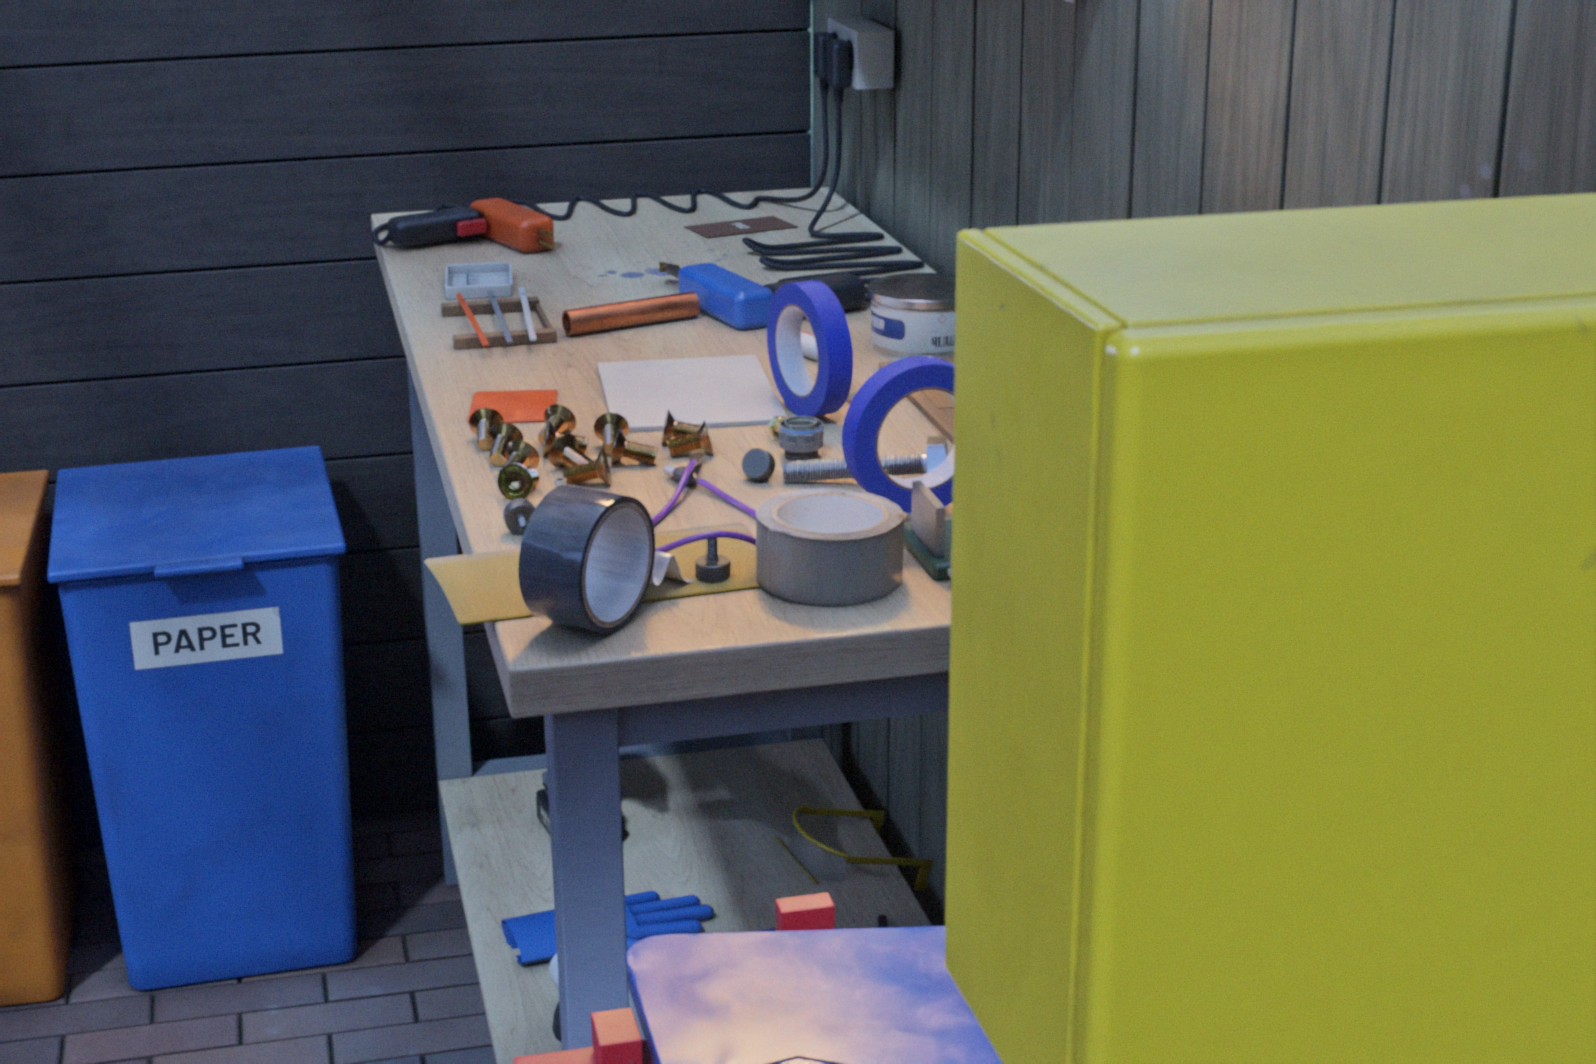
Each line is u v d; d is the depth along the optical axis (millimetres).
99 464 2877
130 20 2698
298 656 2600
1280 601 294
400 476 2979
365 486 2973
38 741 2601
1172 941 308
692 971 1131
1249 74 1642
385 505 2988
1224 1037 316
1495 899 320
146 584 2517
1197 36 1727
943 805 2622
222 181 2791
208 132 2766
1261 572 292
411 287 2357
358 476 2966
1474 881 318
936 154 2419
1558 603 305
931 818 2679
